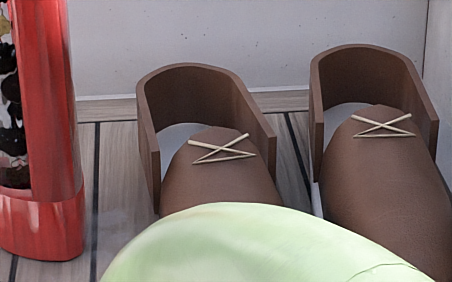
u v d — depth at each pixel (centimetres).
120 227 75.4
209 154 69.7
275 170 74.5
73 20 91.6
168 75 81.9
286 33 94.0
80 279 70.0
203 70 82.0
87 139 86.8
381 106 74.3
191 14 92.3
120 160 83.7
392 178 69.6
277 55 94.9
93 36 92.4
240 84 79.6
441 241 66.2
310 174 79.7
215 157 70.0
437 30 91.6
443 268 65.4
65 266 71.3
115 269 20.1
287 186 80.0
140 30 92.6
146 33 92.8
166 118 83.6
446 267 65.5
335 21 93.9
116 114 90.6
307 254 15.2
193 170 69.8
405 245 65.9
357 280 14.5
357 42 95.0
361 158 71.6
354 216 69.2
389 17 94.2
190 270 16.9
